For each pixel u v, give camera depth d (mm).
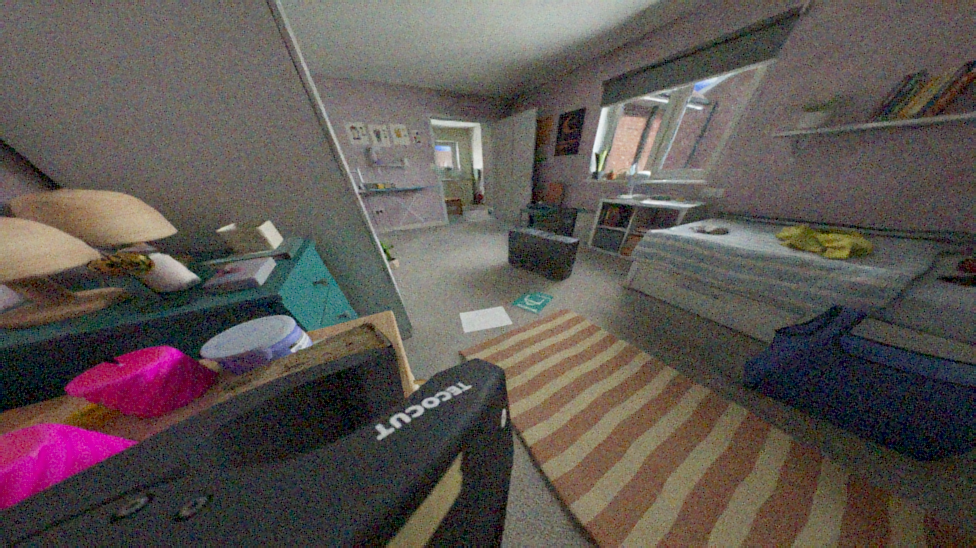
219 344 295
